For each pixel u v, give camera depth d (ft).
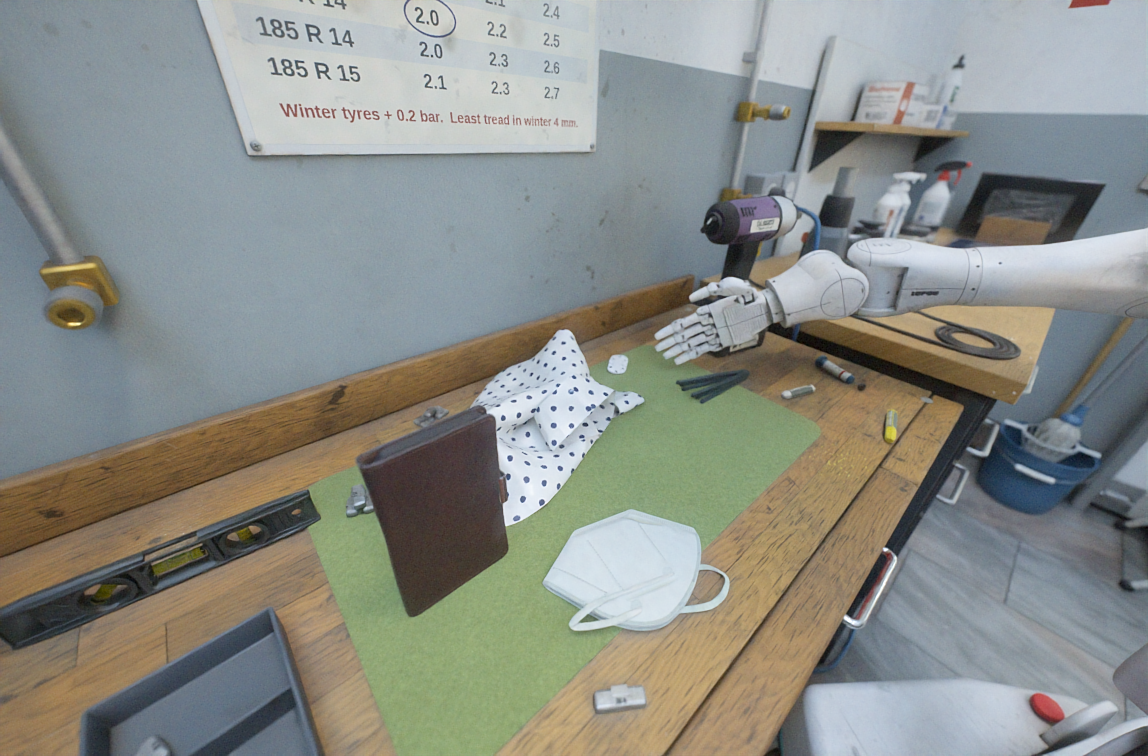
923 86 3.613
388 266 1.712
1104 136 4.477
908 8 3.901
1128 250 1.638
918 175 4.090
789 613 1.195
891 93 3.485
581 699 0.997
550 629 1.121
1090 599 4.265
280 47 1.243
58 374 1.217
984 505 5.305
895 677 3.578
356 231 1.585
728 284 1.959
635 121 2.271
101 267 1.120
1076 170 4.686
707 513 1.479
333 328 1.665
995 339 2.454
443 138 1.641
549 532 1.384
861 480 1.666
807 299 1.964
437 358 1.950
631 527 1.373
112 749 0.878
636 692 0.987
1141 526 5.074
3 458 1.210
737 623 1.165
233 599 1.165
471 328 2.093
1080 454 5.109
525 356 2.313
